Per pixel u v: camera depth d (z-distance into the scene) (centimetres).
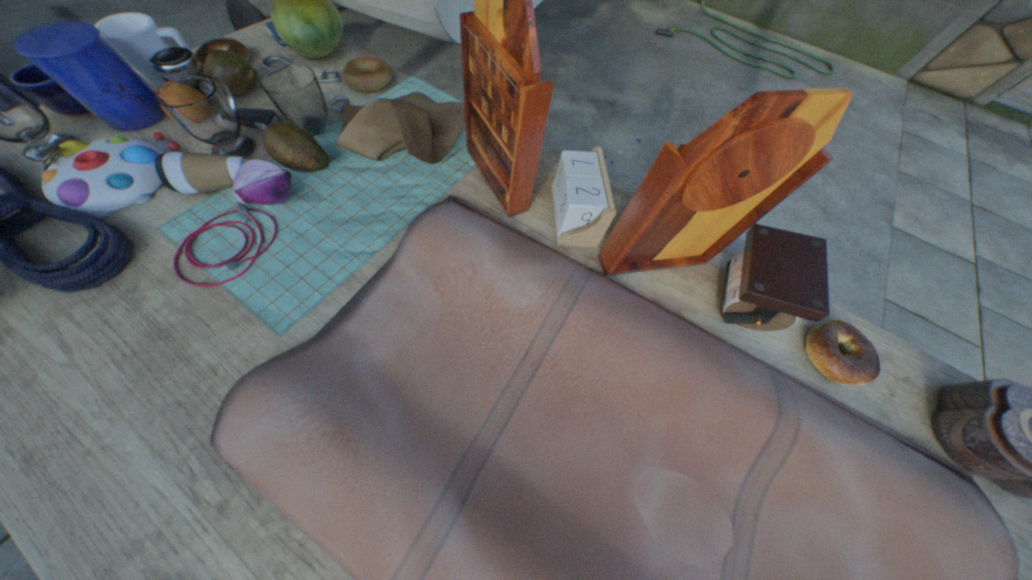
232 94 65.1
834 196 177.0
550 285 43.6
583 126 189.1
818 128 31.7
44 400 37.3
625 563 32.7
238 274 46.1
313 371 37.7
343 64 73.0
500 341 43.2
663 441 38.9
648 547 34.0
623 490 36.4
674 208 39.9
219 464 35.7
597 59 225.9
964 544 33.3
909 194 182.7
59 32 49.2
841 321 48.7
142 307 43.3
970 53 221.8
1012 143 215.8
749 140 30.6
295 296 45.6
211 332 42.4
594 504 35.4
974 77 227.7
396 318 44.1
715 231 47.2
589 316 42.0
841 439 36.4
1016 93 225.0
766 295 39.9
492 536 30.8
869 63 250.6
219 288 45.4
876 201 177.7
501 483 34.8
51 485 33.7
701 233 47.0
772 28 267.5
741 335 48.3
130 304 43.3
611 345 41.0
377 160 58.5
